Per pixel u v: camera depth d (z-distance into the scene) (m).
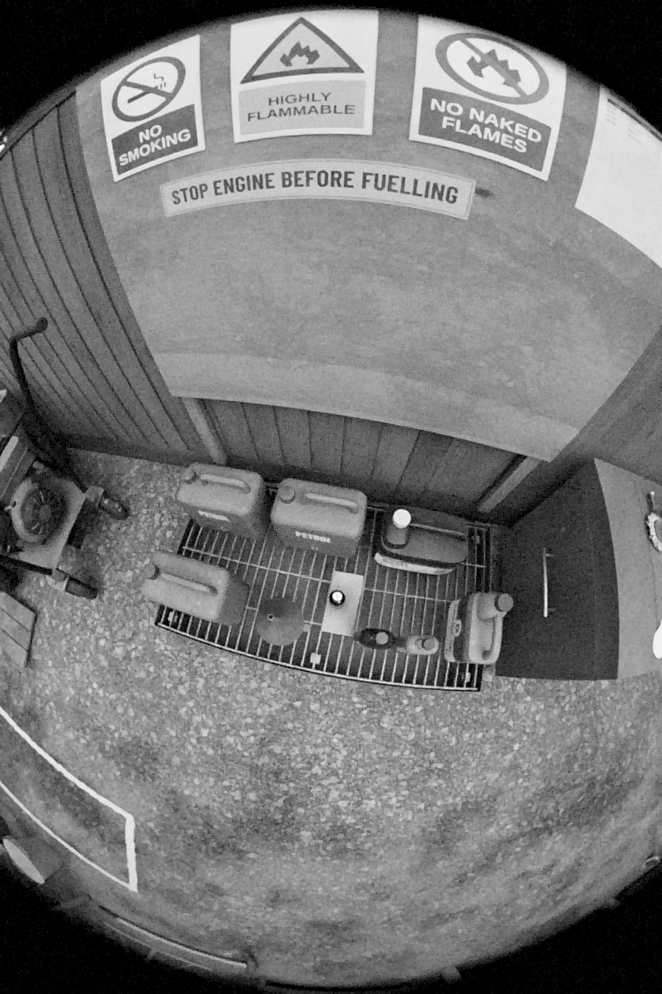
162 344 0.605
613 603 0.442
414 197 0.273
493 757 0.749
